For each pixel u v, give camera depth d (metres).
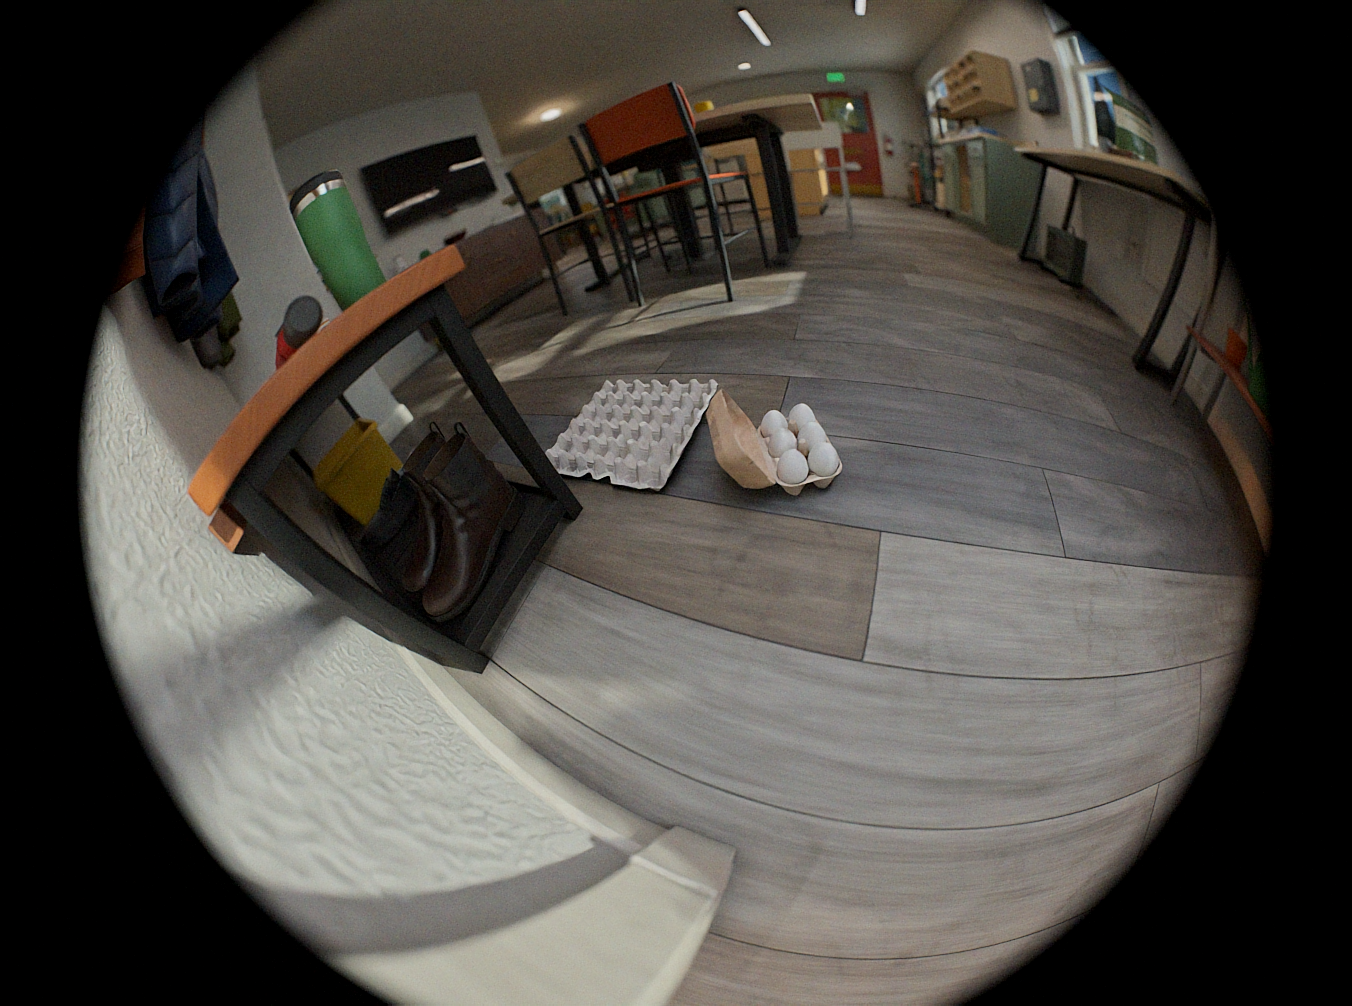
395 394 1.866
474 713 0.324
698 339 0.933
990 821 0.121
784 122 0.972
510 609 0.480
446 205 1.853
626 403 0.730
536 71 1.594
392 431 1.204
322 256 0.179
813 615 0.369
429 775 0.145
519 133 3.231
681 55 1.993
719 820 0.233
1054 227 0.715
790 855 0.186
